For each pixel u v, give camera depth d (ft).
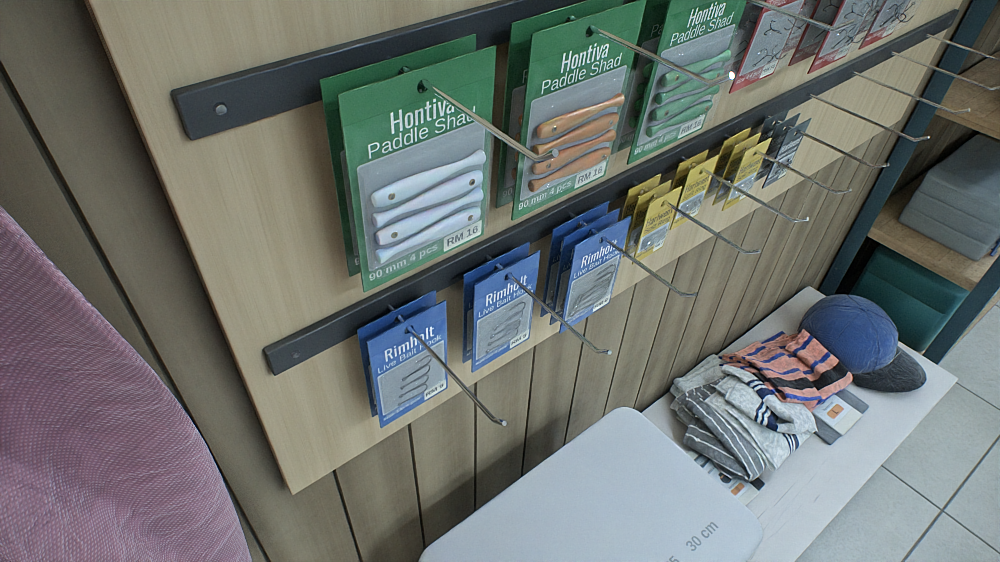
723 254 3.438
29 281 0.884
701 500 2.669
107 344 1.001
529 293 1.787
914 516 4.621
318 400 1.824
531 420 3.052
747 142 2.383
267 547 2.214
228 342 1.504
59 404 1.129
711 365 4.205
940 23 3.273
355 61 1.255
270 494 2.051
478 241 1.881
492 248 1.897
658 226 2.211
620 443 2.858
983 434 5.146
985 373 5.607
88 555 1.208
